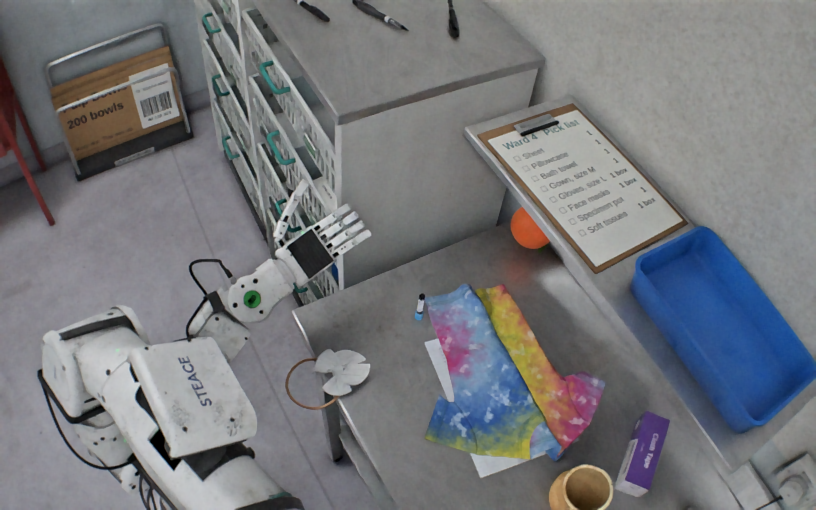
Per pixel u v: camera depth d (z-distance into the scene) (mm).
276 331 2251
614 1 981
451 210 1480
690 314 900
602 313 1335
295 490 1913
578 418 1185
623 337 1293
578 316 1328
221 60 2292
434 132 1230
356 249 1400
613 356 1276
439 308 1309
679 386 830
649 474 1068
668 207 1027
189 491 624
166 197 2573
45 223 2432
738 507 1083
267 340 2226
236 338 1058
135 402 667
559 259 1414
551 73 1218
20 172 2551
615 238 974
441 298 1324
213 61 2121
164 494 739
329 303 1295
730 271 911
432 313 1300
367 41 1189
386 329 1271
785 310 883
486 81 1177
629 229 988
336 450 1898
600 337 1301
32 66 2213
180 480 629
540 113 1137
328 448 1914
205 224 2506
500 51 1207
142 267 2354
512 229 1360
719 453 772
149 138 2720
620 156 1089
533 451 1139
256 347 2205
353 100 1079
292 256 1131
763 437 787
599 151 1090
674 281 934
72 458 1861
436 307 1310
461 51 1194
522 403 1183
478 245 1417
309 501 1896
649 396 1226
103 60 2414
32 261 2311
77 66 2355
